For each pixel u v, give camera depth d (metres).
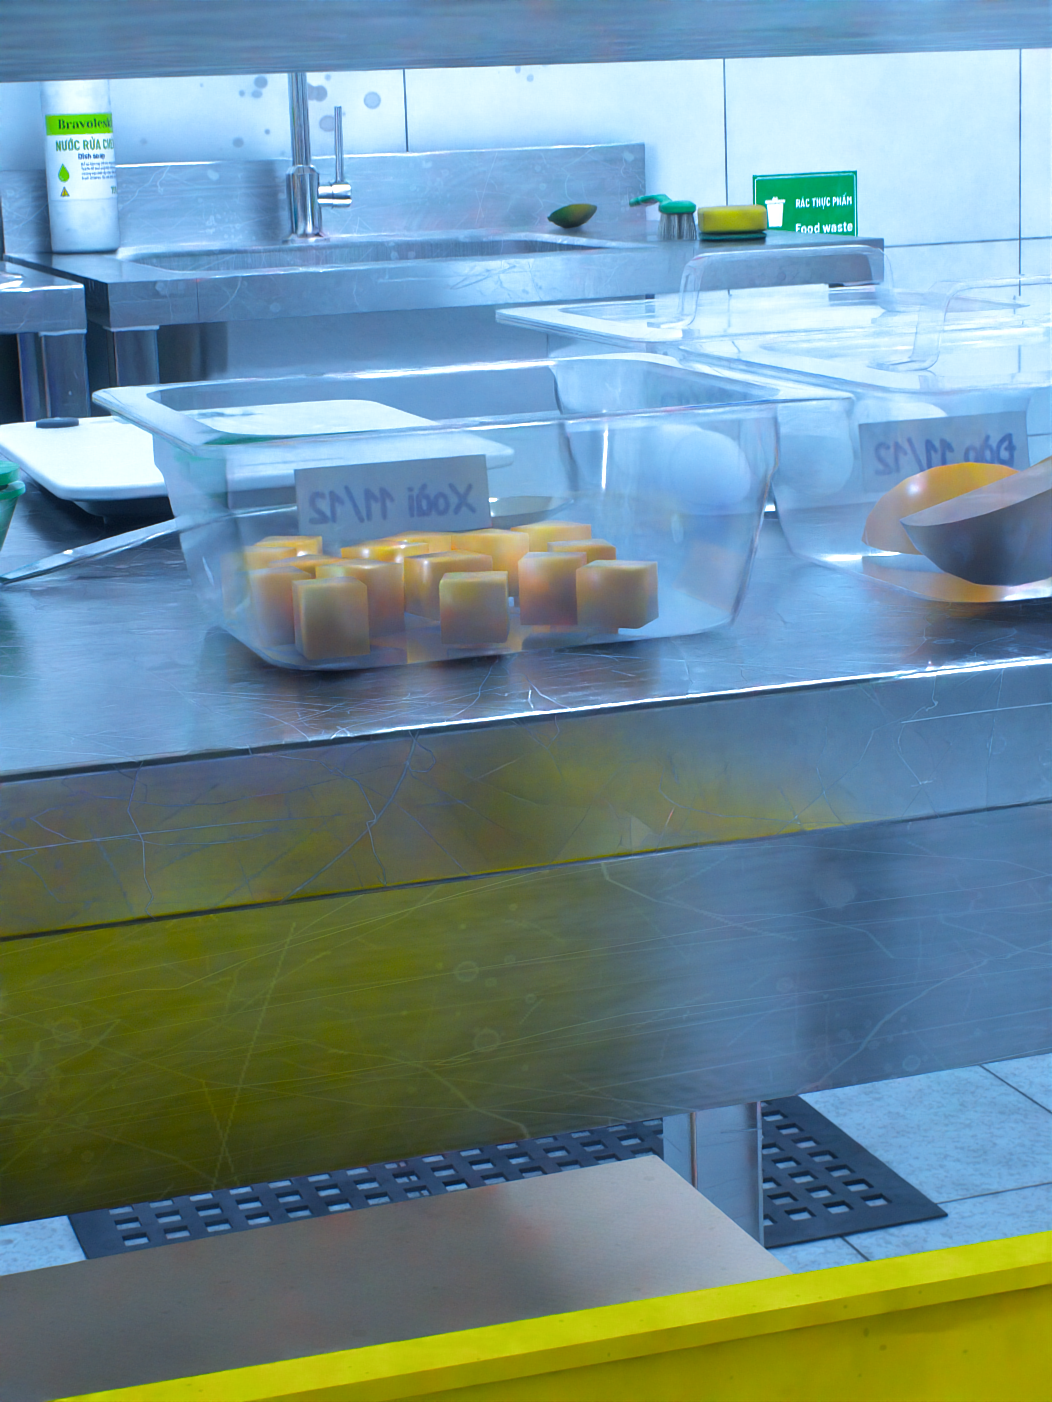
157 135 3.000
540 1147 2.456
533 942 0.760
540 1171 2.413
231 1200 2.363
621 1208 1.166
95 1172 0.730
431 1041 0.755
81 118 2.845
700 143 3.213
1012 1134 2.458
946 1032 0.810
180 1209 2.348
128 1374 1.030
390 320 2.544
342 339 2.532
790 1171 2.380
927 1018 0.807
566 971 0.765
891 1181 2.352
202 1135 0.738
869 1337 0.561
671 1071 0.782
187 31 0.254
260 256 2.882
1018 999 0.816
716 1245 1.125
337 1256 1.128
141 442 1.045
